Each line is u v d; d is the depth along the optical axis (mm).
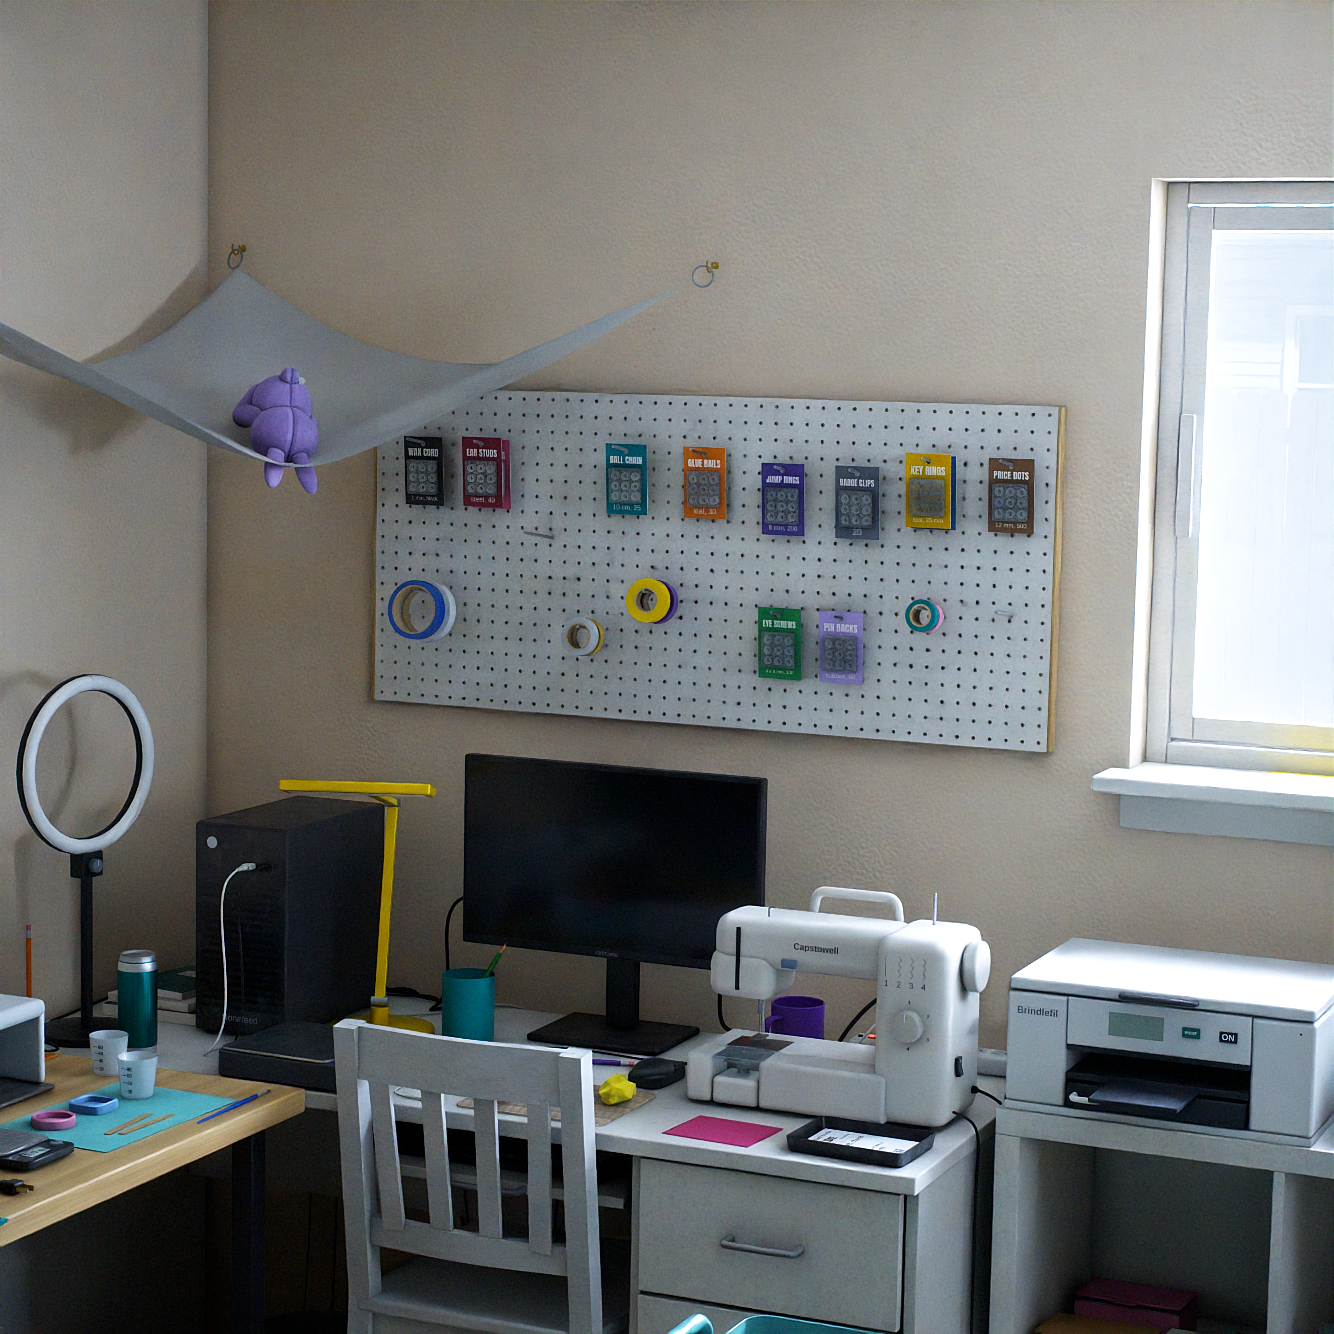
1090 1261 4388
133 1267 4818
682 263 4535
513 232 4649
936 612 4332
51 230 4489
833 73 4406
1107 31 4230
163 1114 3971
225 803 4972
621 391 4598
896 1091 4034
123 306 4674
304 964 4493
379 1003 4499
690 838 4424
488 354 4687
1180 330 4313
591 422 4598
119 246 4654
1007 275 4325
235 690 4943
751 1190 3930
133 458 4726
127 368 4559
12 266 4406
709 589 4542
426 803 4812
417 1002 4754
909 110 4362
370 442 4791
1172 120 4203
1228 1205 4301
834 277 4436
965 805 4430
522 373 4454
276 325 4843
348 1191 4145
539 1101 3979
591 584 4625
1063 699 4351
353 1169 4133
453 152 4679
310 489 4354
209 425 4914
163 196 4756
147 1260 4854
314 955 4518
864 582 4437
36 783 4544
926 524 4340
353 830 4603
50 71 4461
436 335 4723
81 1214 4672
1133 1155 4353
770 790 4559
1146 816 4304
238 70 4826
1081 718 4343
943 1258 3963
